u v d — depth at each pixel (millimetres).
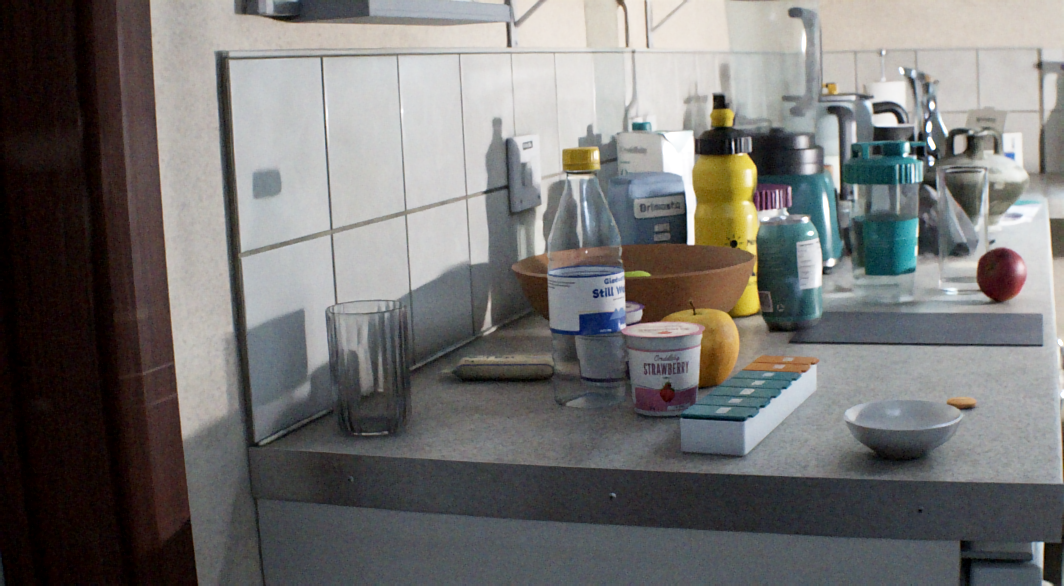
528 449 1074
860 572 955
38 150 928
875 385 1217
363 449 1096
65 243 931
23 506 966
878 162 1577
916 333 1426
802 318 1477
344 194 1253
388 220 1337
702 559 995
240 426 1108
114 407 946
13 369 956
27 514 967
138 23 946
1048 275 1763
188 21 1033
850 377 1254
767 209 1704
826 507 955
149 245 964
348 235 1261
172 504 989
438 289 1445
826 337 1433
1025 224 2314
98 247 931
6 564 982
